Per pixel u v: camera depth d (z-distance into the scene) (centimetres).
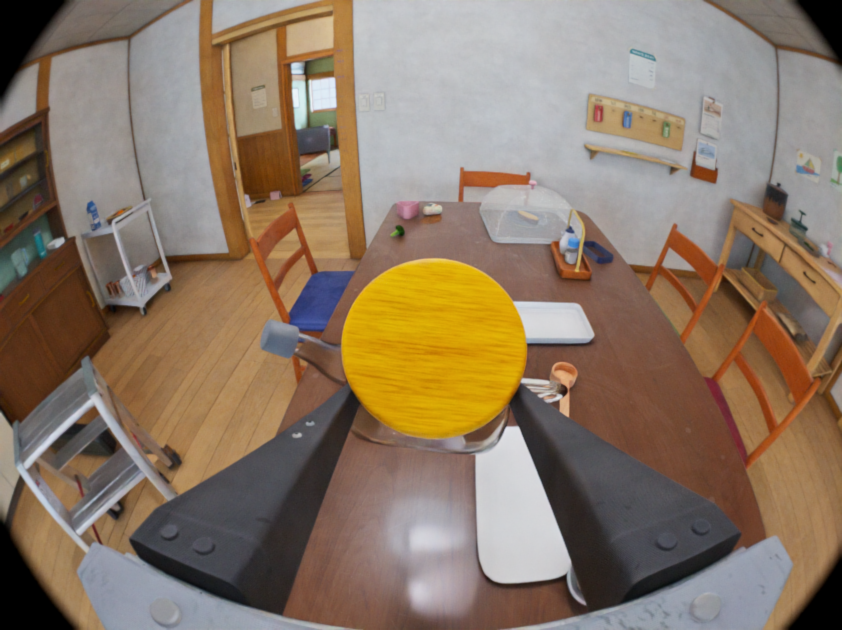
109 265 215.2
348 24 171.7
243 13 160.3
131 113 198.1
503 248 113.6
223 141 227.2
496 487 46.5
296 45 321.2
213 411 146.1
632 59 165.5
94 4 54.4
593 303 87.0
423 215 139.3
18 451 30.1
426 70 191.1
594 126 198.5
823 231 125.7
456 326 13.2
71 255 141.2
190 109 204.0
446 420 12.0
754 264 218.0
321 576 35.2
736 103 159.3
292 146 399.5
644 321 80.1
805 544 51.6
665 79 167.8
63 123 118.7
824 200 117.9
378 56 186.5
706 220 222.7
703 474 43.1
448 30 173.4
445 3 161.7
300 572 35.2
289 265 140.1
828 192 110.7
